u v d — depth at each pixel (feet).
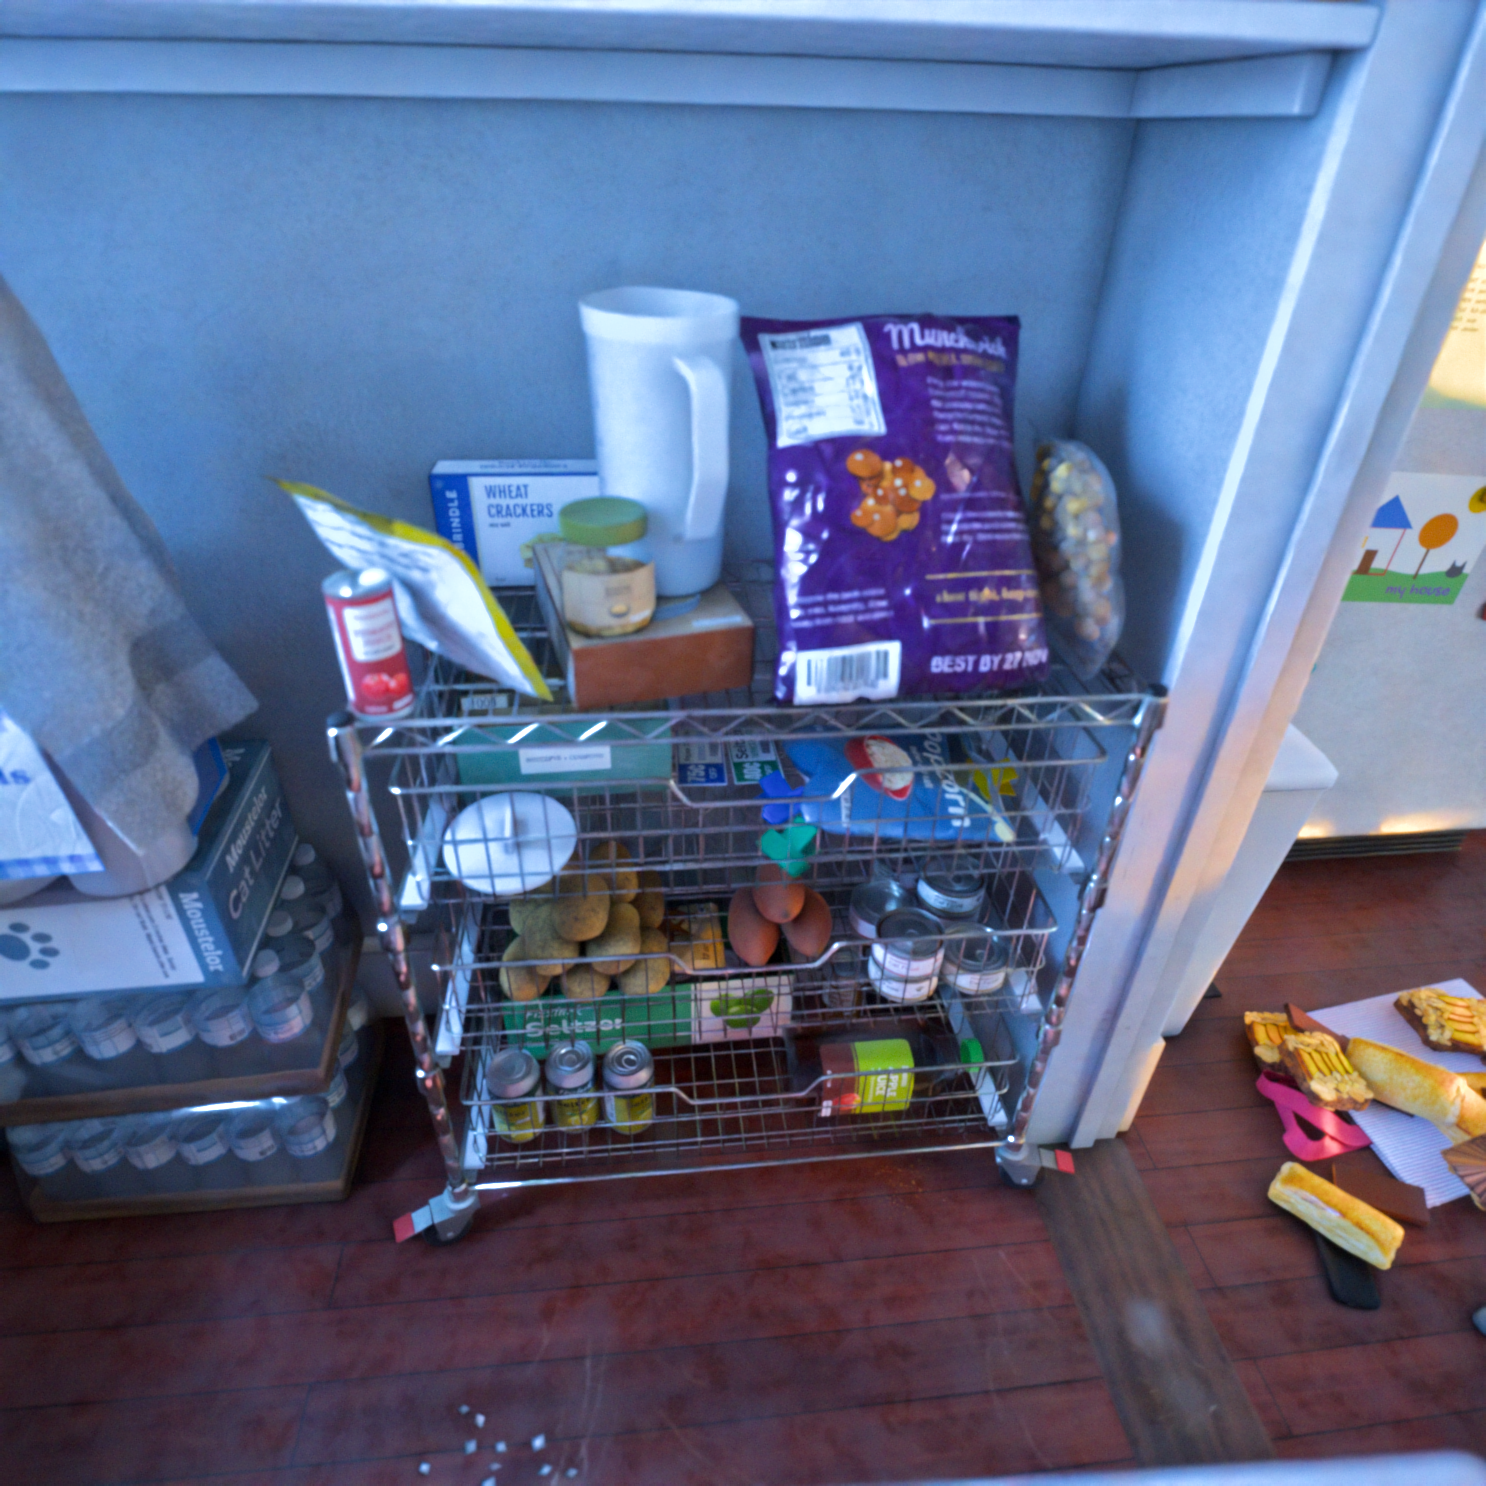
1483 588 4.895
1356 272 2.347
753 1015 3.423
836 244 3.184
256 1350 3.588
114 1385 3.469
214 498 3.430
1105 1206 4.146
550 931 3.520
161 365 3.166
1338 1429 3.434
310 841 4.334
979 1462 3.335
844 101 2.902
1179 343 2.889
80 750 2.496
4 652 2.349
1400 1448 3.383
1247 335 2.568
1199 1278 3.899
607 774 3.493
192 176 2.880
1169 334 2.941
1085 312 3.393
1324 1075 4.401
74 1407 3.404
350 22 2.180
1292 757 3.935
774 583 2.694
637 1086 3.794
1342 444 2.564
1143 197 3.050
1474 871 6.153
